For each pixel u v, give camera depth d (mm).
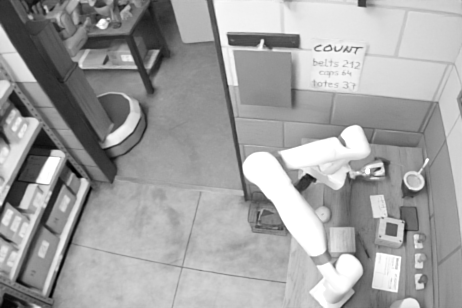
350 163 1593
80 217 2599
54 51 2014
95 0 2917
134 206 2599
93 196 2695
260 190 2365
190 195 2595
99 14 2840
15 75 1824
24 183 2108
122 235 2473
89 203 2662
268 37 1313
